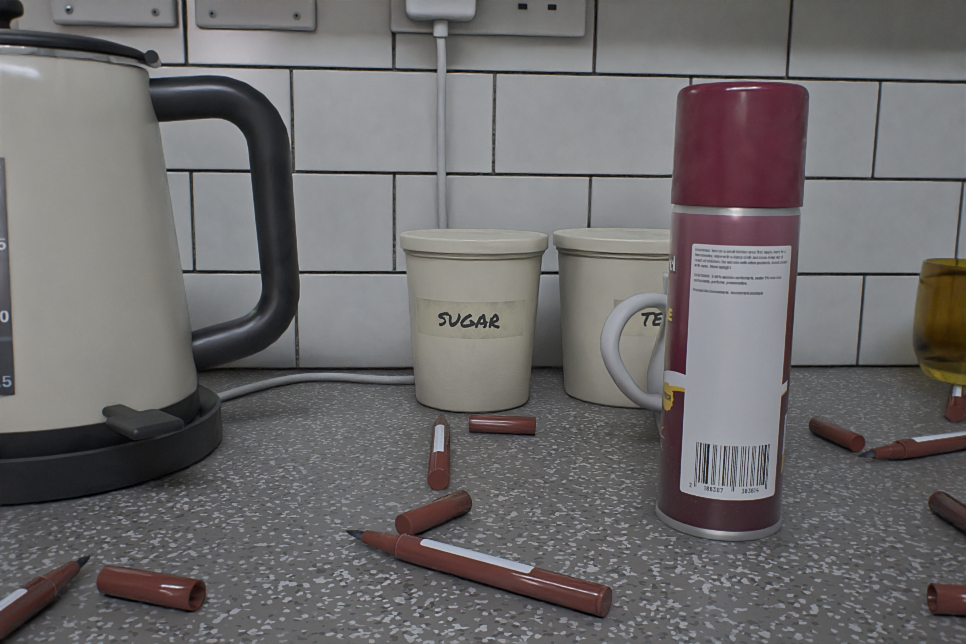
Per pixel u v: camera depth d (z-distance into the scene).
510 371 0.593
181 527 0.401
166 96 0.484
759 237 0.372
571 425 0.568
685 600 0.339
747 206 0.370
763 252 0.374
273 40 0.667
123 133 0.453
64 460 0.426
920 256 0.734
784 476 0.478
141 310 0.461
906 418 0.594
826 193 0.719
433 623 0.319
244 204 0.684
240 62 0.667
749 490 0.391
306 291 0.699
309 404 0.610
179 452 0.470
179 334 0.490
